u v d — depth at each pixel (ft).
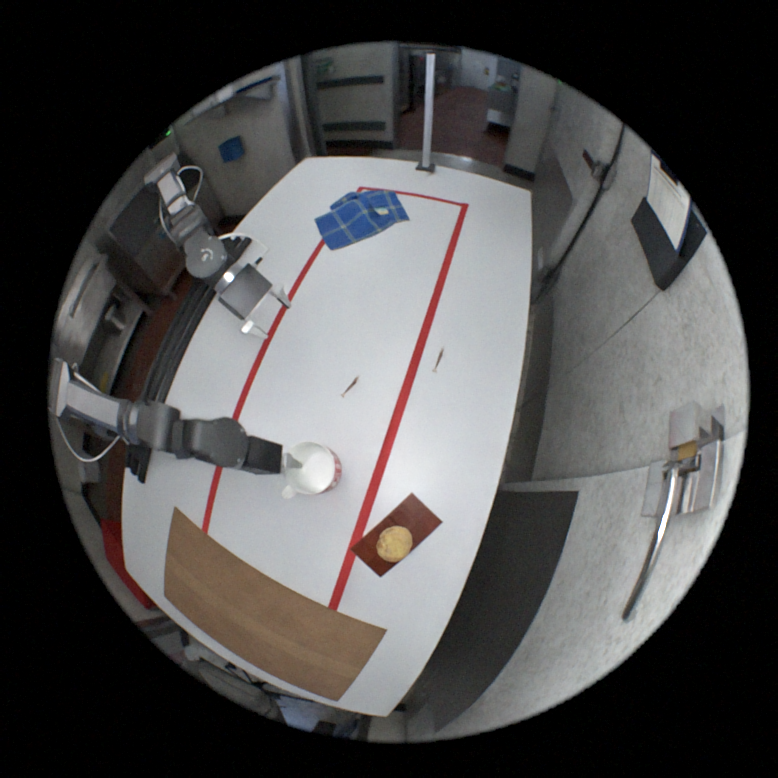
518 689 0.858
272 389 1.847
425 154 2.415
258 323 2.002
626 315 1.858
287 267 2.160
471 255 2.176
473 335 1.952
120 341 4.303
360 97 4.750
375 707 1.064
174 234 0.912
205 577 1.412
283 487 1.660
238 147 3.207
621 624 0.588
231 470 1.683
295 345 1.940
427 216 2.326
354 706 1.059
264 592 1.421
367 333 1.959
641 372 1.563
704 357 0.817
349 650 1.299
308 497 1.644
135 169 1.660
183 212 0.915
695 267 0.790
